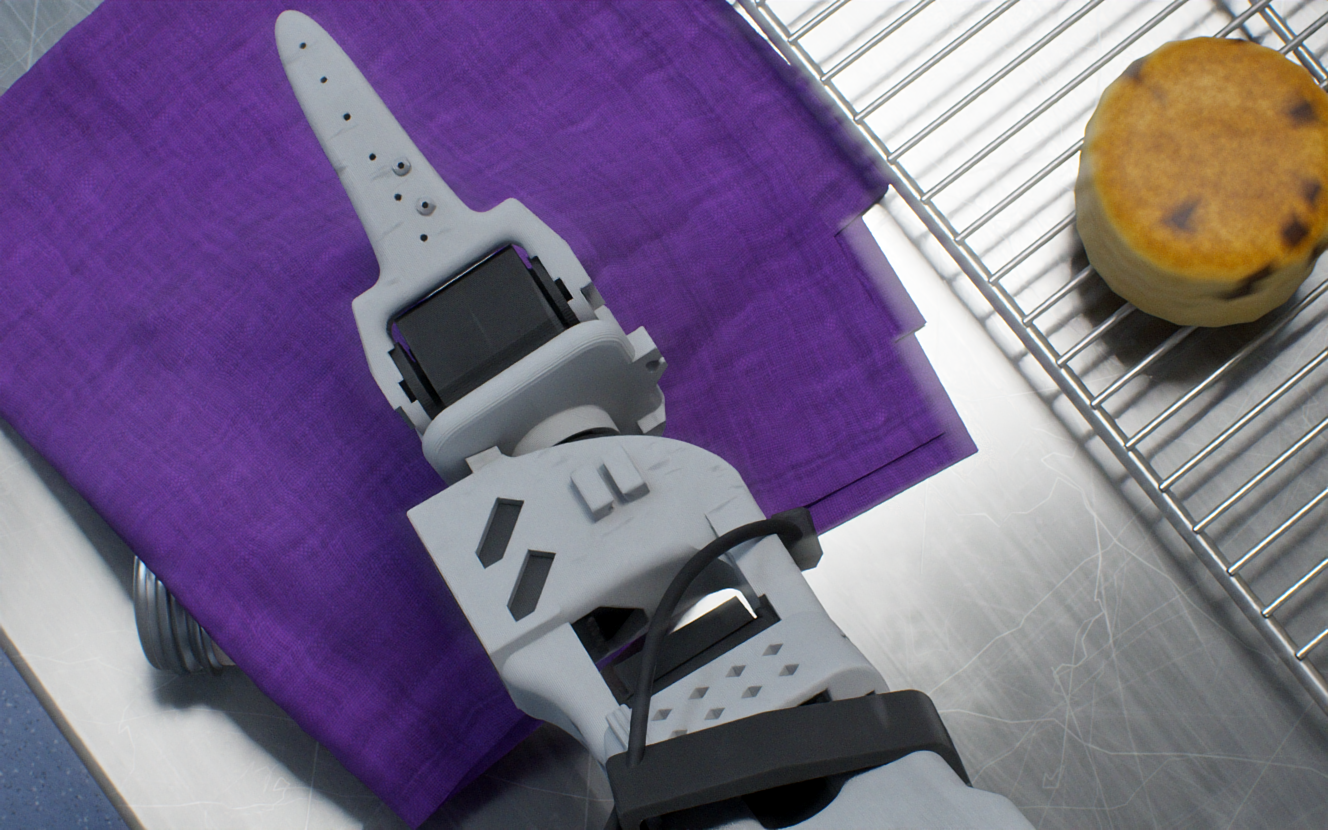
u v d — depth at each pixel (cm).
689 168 81.7
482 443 67.7
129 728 80.0
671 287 79.7
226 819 79.5
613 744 63.4
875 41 81.4
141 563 77.0
